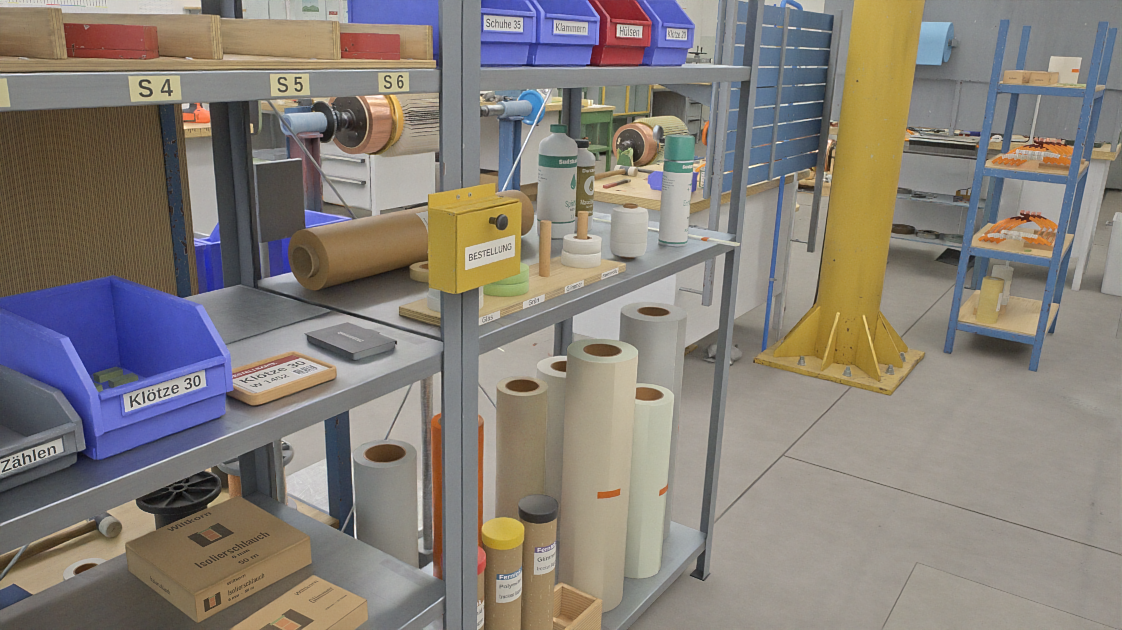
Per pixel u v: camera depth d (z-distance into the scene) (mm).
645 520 2017
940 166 5545
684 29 1650
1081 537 2532
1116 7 4779
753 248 3820
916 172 5636
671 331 2041
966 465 2958
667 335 2039
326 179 1613
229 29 1053
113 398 848
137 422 882
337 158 5853
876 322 3797
